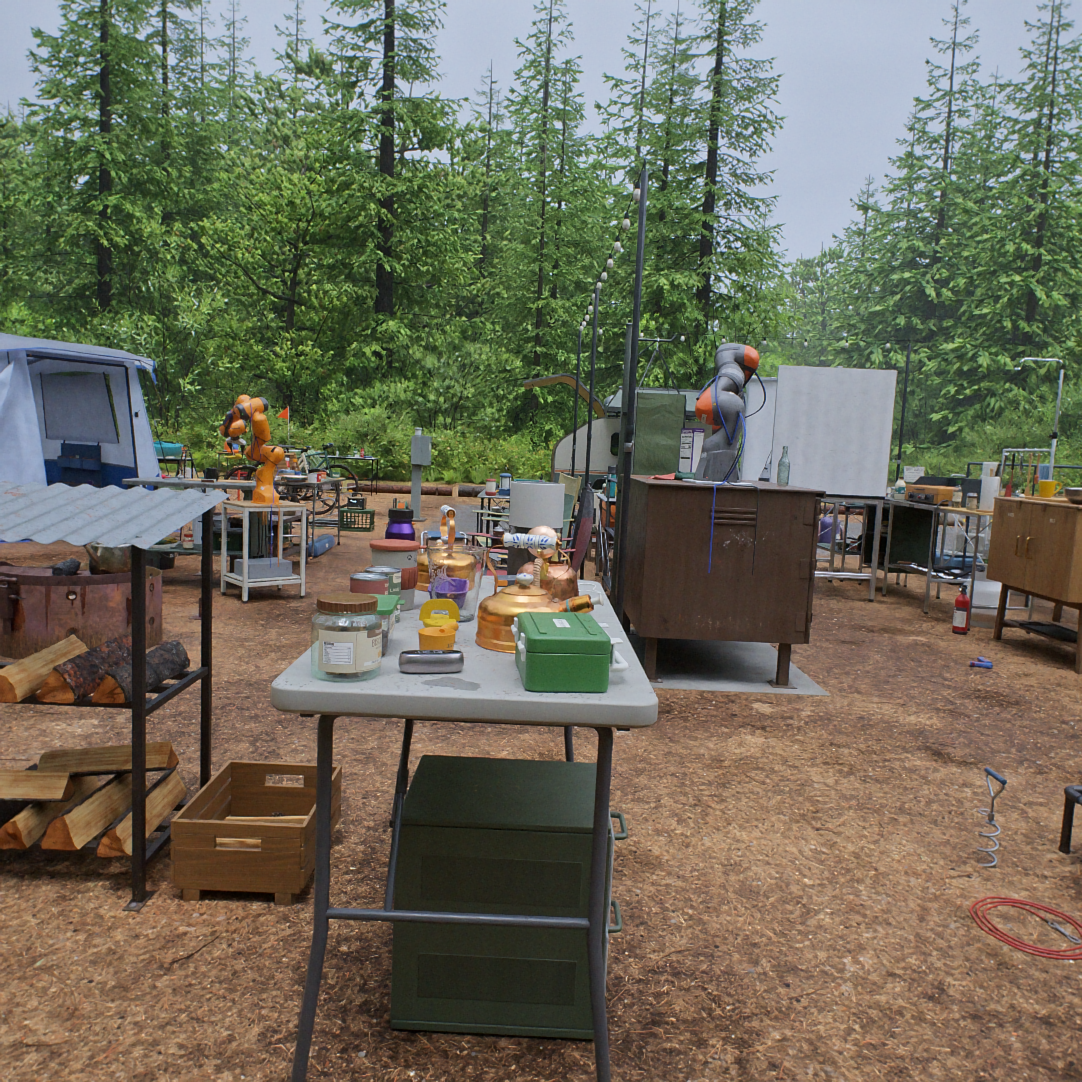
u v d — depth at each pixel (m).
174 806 2.345
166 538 6.328
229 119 35.815
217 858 2.056
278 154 34.438
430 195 20.183
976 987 1.871
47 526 2.049
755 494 4.102
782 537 4.124
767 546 4.128
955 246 35.651
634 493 4.634
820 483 6.857
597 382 25.314
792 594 4.153
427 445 11.896
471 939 1.621
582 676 1.355
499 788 1.748
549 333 21.486
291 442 19.388
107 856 2.056
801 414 6.800
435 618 1.755
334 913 1.437
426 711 1.321
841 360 40.092
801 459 6.842
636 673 1.498
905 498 7.102
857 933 2.063
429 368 19.792
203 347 20.592
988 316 34.025
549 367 25.827
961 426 29.276
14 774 2.155
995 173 34.776
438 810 1.632
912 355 36.513
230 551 6.196
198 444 20.098
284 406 22.173
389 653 1.556
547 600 1.645
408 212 21.542
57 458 10.272
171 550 6.103
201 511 2.247
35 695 2.078
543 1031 1.638
